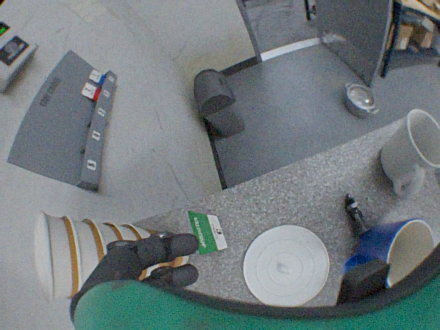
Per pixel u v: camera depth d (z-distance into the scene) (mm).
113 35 490
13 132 136
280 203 244
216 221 263
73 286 89
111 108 430
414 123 127
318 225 214
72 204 248
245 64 1511
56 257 81
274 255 224
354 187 206
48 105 219
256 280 222
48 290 85
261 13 1840
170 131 765
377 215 181
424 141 125
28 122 170
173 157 710
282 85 1340
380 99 954
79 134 300
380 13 377
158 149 620
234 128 1293
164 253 113
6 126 118
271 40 1563
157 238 116
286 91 1309
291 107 1254
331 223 208
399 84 876
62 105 258
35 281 118
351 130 1022
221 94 927
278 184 253
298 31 1467
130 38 629
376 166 197
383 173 190
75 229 112
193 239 130
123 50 551
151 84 726
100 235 133
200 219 218
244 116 1394
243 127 1324
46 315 102
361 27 645
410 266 101
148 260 100
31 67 155
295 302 191
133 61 615
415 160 112
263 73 1455
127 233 173
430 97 679
